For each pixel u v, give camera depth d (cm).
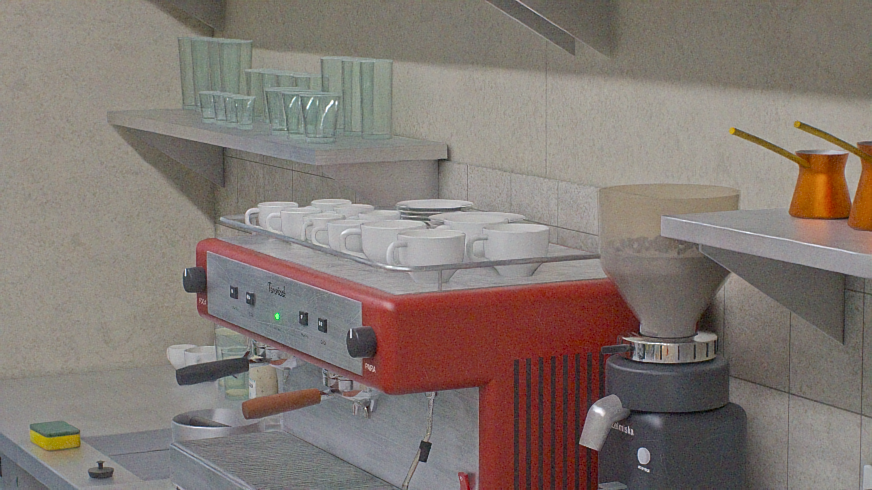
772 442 277.5
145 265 453.3
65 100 441.4
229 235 451.6
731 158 283.1
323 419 319.9
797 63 268.6
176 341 458.4
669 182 297.2
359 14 386.9
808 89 266.9
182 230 456.1
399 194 357.6
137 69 447.6
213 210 458.7
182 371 303.8
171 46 450.3
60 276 445.3
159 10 448.2
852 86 258.8
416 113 368.2
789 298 257.9
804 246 227.9
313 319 284.6
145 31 447.4
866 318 258.1
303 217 305.4
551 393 276.3
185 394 426.3
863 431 260.0
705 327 290.0
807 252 227.5
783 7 270.5
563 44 315.6
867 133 256.8
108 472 356.4
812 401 269.0
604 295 278.3
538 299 274.0
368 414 286.9
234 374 307.7
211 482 310.6
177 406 414.6
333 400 316.1
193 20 451.8
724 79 283.4
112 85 445.5
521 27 332.6
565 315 276.0
